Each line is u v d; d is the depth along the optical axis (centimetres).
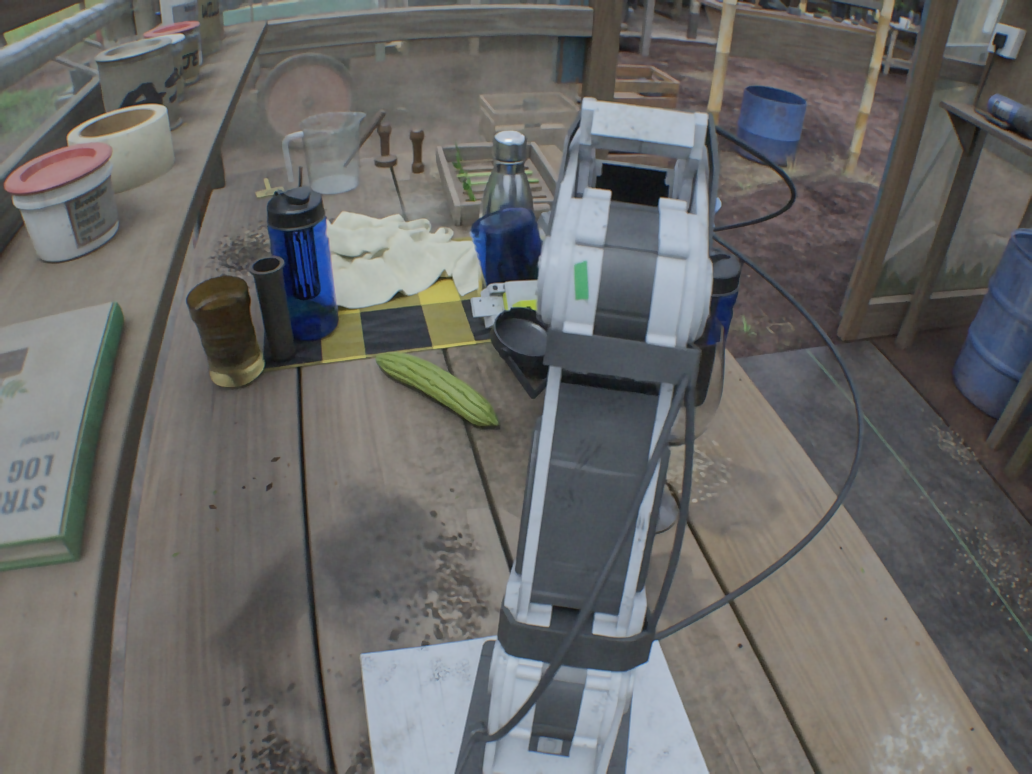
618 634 37.0
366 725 50.6
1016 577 153.9
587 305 30.8
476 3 514.7
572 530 36.5
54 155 41.0
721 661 56.2
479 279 89.1
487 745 39.0
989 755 46.8
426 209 121.0
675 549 33.4
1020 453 178.5
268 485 69.8
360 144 133.2
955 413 207.8
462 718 50.7
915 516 172.2
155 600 57.5
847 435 197.6
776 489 72.3
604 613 37.9
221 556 62.3
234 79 76.7
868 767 47.3
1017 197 398.9
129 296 37.4
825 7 893.0
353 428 77.2
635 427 35.0
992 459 190.5
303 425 77.4
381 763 47.2
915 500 176.9
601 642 34.8
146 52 54.2
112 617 22.8
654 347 30.6
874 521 171.0
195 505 66.9
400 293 98.7
